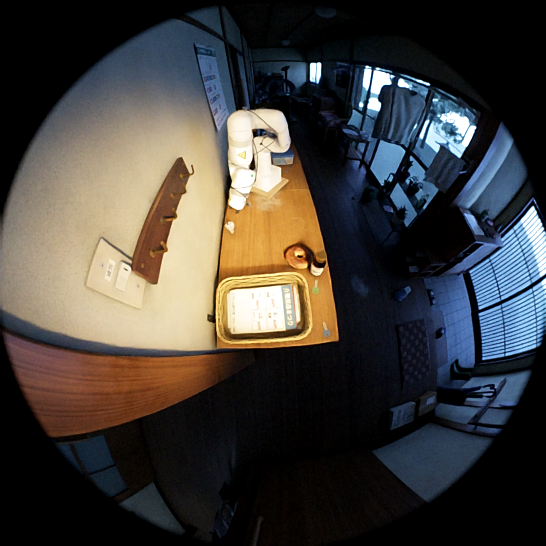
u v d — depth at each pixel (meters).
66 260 0.104
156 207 0.290
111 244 0.191
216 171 0.719
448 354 1.301
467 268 1.456
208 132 0.561
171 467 0.832
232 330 0.584
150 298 0.292
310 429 1.092
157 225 0.300
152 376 0.231
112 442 0.535
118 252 0.203
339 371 1.290
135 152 0.205
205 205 0.607
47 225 0.065
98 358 0.128
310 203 0.813
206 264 0.613
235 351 0.835
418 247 1.433
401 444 0.740
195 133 0.446
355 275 1.615
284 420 1.147
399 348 1.298
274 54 2.292
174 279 0.393
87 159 0.102
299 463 0.883
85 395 0.081
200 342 0.496
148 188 0.273
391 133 1.045
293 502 0.386
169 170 0.341
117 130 0.136
